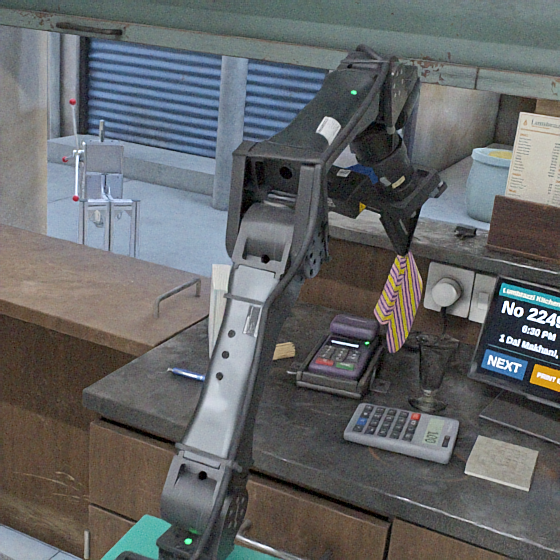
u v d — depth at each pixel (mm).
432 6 1564
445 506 1048
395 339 1179
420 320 1567
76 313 1515
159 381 1296
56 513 2115
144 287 1665
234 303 833
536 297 1281
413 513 1055
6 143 2298
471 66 1545
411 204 1059
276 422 1209
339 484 1093
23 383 2047
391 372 1397
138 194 5957
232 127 5559
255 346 803
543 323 1270
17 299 1553
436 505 1049
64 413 2012
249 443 834
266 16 1720
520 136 1366
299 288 858
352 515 1107
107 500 1295
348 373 1294
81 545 2105
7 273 1673
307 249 772
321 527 1130
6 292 1580
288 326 1543
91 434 1274
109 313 1528
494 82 1530
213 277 1399
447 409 1291
